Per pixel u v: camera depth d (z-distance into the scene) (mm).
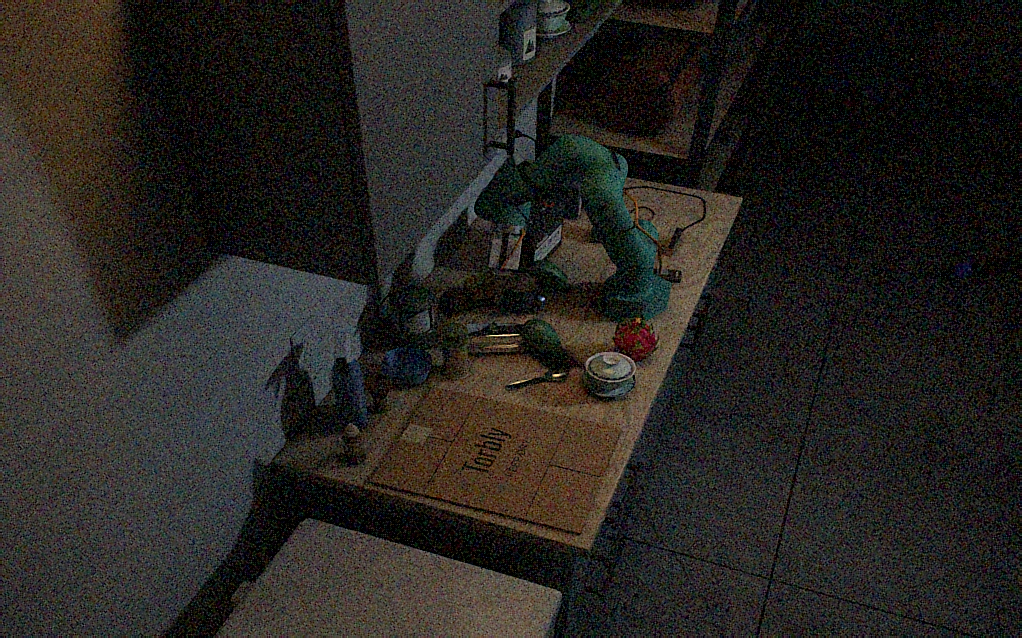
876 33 4988
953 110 4962
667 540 2762
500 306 2257
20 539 1259
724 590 2635
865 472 2989
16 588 1283
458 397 1998
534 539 1744
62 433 1270
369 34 1135
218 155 1297
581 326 2205
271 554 2001
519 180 1984
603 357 1987
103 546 1436
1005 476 2991
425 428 1925
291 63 1145
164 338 1415
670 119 2782
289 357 1800
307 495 1906
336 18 1080
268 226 1367
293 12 1092
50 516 1301
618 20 2515
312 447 1888
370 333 2127
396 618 1646
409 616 1649
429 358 2061
